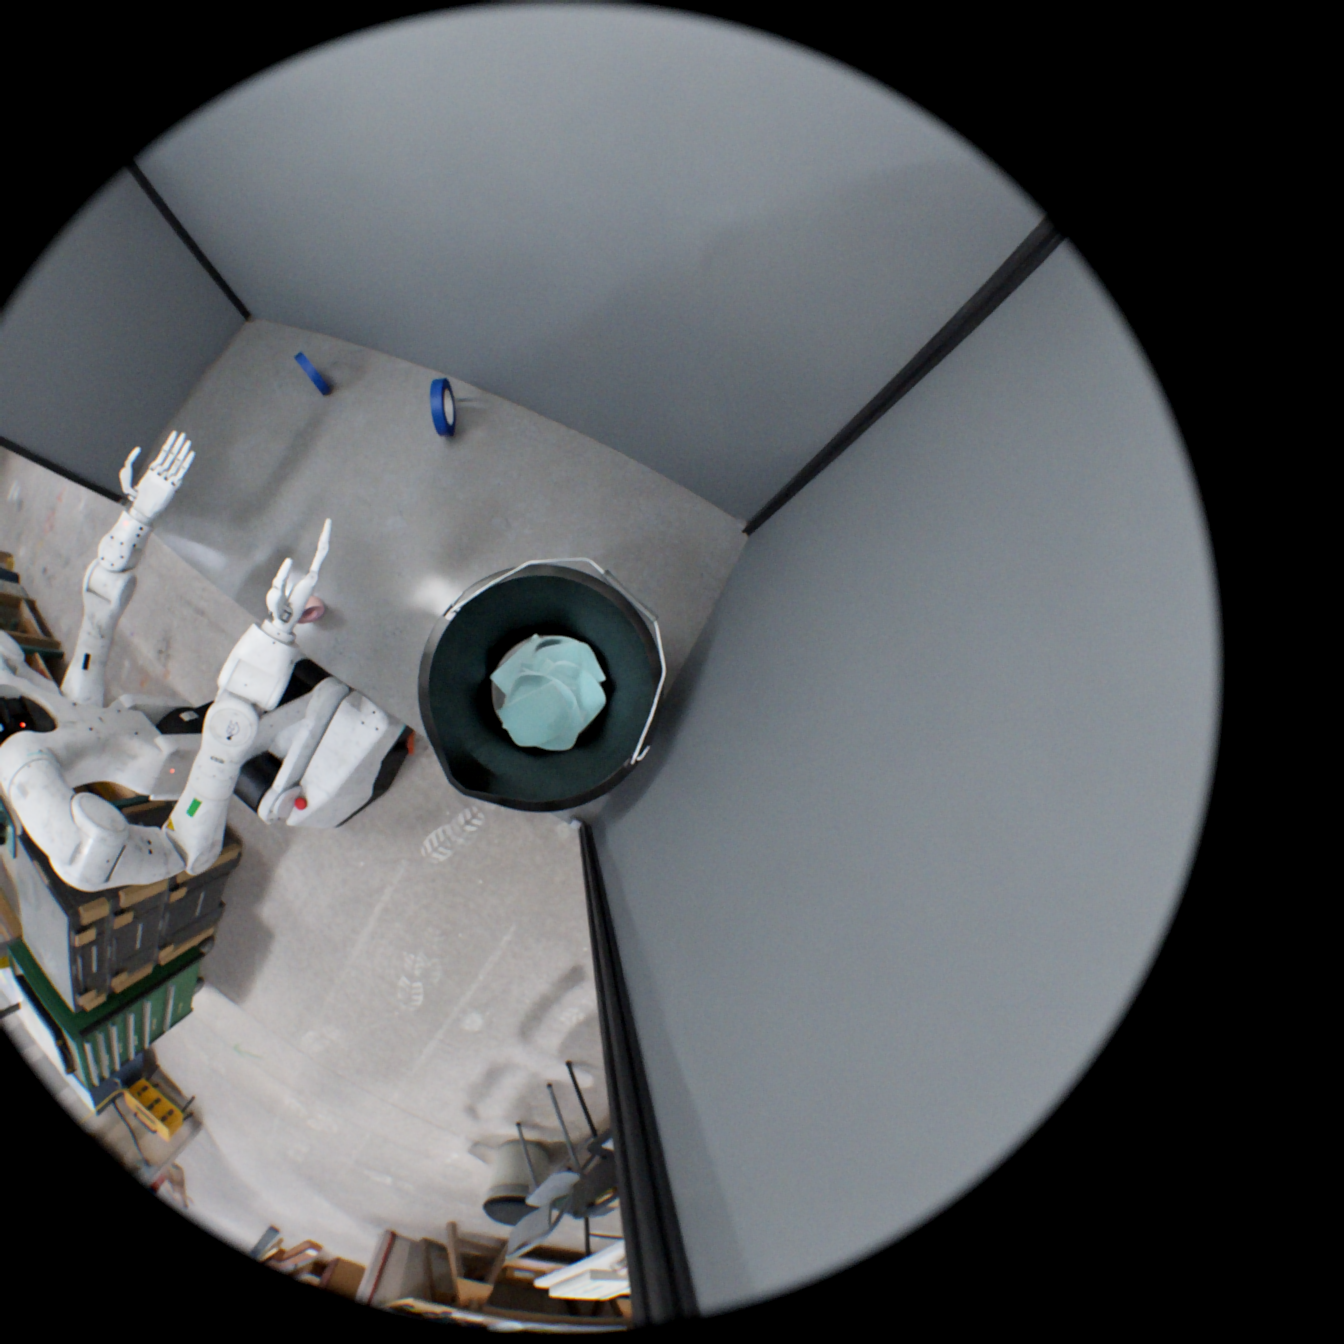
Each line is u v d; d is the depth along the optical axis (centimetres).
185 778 65.8
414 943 145.5
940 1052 7.5
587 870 57.4
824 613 35.1
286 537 84.0
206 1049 137.9
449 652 59.2
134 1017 82.7
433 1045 141.2
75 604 158.3
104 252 33.9
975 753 13.6
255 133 23.9
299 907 146.4
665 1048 20.9
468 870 147.9
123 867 36.8
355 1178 130.3
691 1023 20.7
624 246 38.5
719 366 50.2
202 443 86.7
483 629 65.6
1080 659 9.5
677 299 43.0
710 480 76.5
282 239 53.4
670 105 18.2
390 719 117.4
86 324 44.3
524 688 74.5
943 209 14.3
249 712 53.2
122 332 56.1
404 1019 142.3
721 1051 16.9
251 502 84.9
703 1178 10.8
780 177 21.5
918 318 26.6
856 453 43.6
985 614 16.0
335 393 87.0
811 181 20.2
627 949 34.8
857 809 19.6
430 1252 115.2
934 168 10.9
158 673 154.6
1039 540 13.2
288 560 47.6
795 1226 5.6
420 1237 123.4
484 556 83.1
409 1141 135.0
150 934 96.7
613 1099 18.5
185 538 84.5
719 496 79.6
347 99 20.7
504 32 11.4
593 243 39.8
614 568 82.8
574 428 84.5
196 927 126.1
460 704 64.8
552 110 22.2
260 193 39.6
